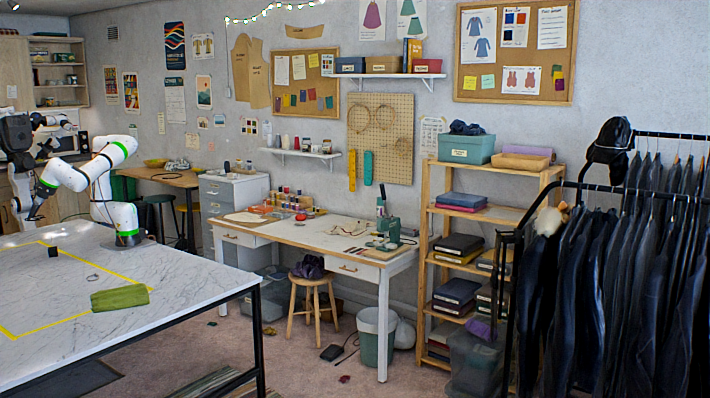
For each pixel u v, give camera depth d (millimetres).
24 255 2943
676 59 2340
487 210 2870
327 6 3484
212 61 4294
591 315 1786
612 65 2512
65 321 2143
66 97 5733
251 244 3404
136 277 2630
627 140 2285
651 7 2360
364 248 3014
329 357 3198
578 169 2707
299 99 3773
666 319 1729
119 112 5329
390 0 3188
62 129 4853
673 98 2379
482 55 2891
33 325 2102
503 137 2923
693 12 2262
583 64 2593
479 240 3007
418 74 2949
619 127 2267
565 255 1934
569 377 1991
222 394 2540
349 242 3123
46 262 2834
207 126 4489
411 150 3275
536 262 1938
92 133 5764
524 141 2854
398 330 3316
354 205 3669
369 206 3590
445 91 3084
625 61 2473
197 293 2440
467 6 2891
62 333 2040
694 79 2312
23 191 4545
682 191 2017
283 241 3200
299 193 3871
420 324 3080
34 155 5554
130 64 5043
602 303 1781
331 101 3597
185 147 4741
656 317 1689
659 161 2240
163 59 4700
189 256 2943
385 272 2810
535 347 1979
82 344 1958
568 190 2759
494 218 2708
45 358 1852
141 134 5150
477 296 2836
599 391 2023
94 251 3021
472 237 3049
